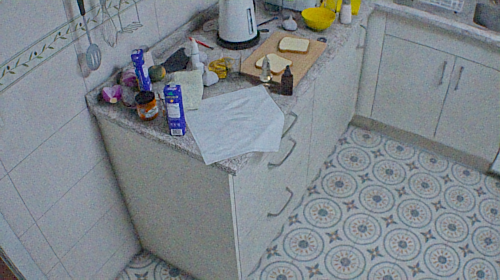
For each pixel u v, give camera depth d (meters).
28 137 1.255
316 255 2.004
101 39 1.401
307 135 1.828
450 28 1.856
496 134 2.072
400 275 1.882
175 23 1.726
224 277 1.746
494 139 2.097
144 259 2.019
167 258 1.962
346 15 1.802
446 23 1.854
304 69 1.534
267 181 1.581
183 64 1.600
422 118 2.300
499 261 1.867
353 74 2.209
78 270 1.674
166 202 1.599
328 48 1.673
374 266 1.933
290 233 2.109
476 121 2.105
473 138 2.176
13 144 1.208
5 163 1.199
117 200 1.778
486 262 1.874
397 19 2.032
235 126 1.337
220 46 1.711
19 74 1.148
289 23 1.759
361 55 2.240
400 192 2.265
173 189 1.506
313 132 1.893
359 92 2.441
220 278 1.775
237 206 1.410
